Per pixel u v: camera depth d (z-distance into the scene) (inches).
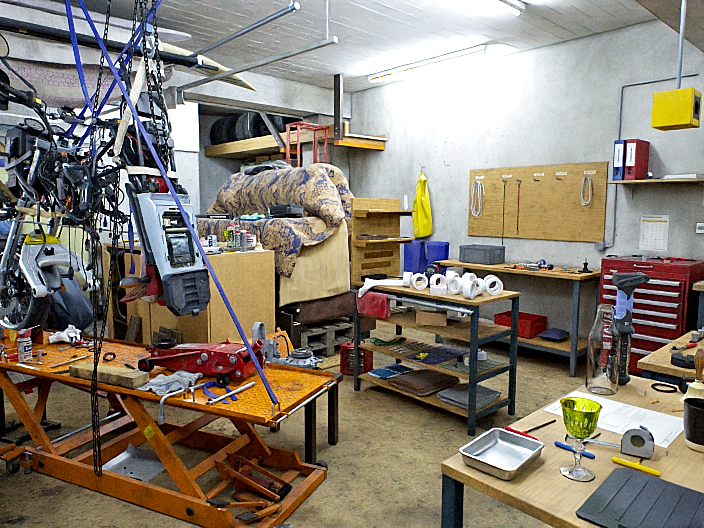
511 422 131.06
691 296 145.19
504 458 43.32
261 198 202.84
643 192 165.32
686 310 142.98
